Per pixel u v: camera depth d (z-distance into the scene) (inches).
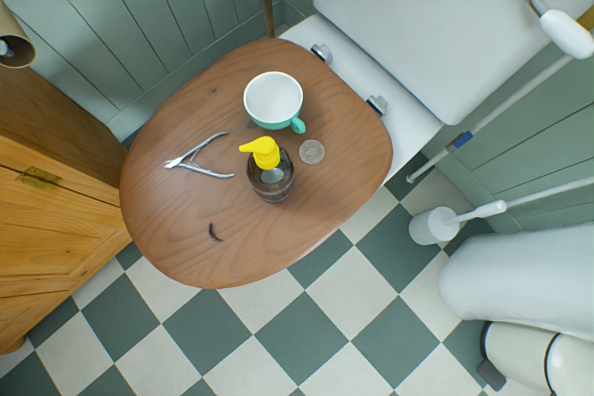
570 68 17.10
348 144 19.23
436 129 21.59
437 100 19.60
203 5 30.87
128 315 33.38
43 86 22.26
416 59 18.56
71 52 24.42
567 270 17.94
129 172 18.92
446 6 14.14
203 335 32.96
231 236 17.89
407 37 17.83
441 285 33.58
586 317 16.44
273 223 18.07
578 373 21.38
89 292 33.96
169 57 33.51
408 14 16.47
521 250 24.45
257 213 18.20
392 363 32.15
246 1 34.66
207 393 31.40
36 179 15.40
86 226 23.62
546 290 19.16
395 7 16.85
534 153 23.61
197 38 34.24
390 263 34.85
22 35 12.08
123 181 18.89
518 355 26.16
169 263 17.57
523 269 22.17
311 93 20.09
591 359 21.49
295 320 33.40
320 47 21.63
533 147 23.31
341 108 19.83
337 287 34.25
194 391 31.44
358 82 22.48
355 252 35.18
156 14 27.71
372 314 33.50
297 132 18.26
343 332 33.05
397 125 21.64
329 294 34.07
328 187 18.58
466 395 31.11
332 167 18.87
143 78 33.18
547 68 14.78
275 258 17.66
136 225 18.10
